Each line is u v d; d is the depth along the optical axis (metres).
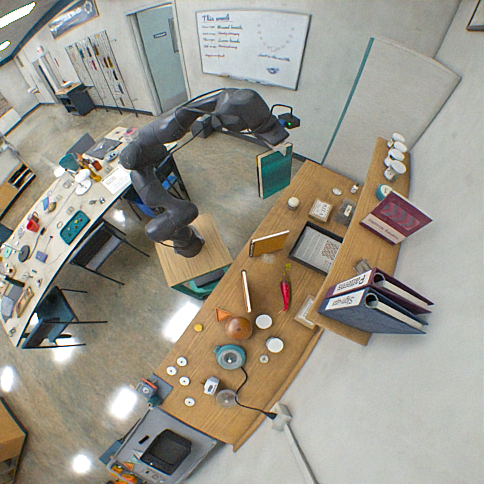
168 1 0.951
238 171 2.427
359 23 0.750
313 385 0.575
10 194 2.126
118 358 1.511
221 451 0.696
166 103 2.940
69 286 1.771
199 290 1.683
